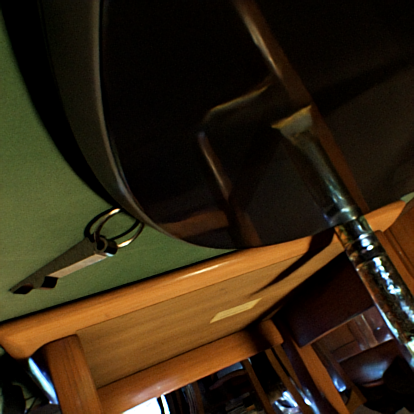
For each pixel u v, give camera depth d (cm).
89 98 11.6
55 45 10.8
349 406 182.4
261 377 297.7
